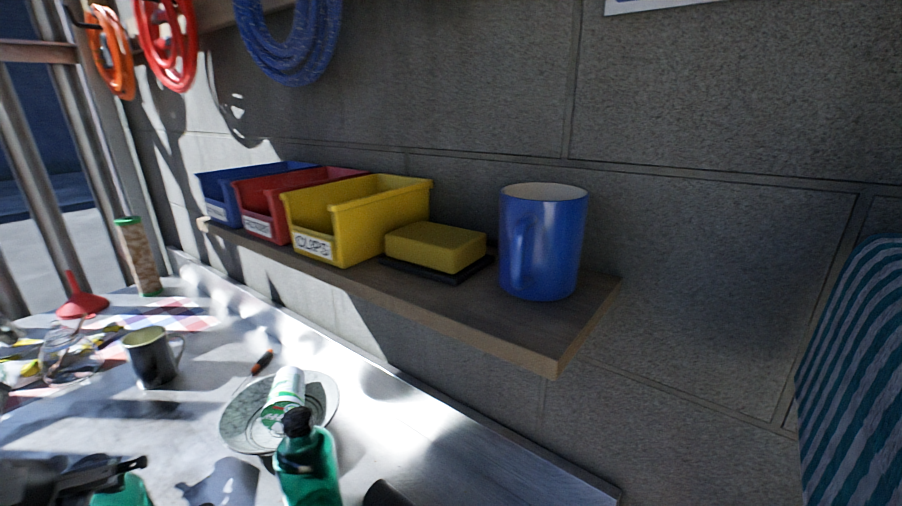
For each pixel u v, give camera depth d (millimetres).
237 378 823
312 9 436
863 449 170
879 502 148
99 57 982
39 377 814
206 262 1172
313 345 836
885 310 192
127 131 1272
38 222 1137
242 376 829
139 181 1262
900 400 154
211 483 594
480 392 581
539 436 533
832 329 256
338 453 643
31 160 1100
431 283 386
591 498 481
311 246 436
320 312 817
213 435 681
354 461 628
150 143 1164
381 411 729
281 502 564
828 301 281
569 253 330
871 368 183
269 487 587
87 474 344
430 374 645
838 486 183
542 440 532
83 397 774
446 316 326
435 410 630
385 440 666
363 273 411
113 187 1258
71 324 1039
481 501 561
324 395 723
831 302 273
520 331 303
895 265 213
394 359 697
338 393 694
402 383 666
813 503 204
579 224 324
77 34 1075
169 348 811
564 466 501
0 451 652
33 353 888
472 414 588
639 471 451
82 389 796
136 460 361
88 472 345
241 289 1001
